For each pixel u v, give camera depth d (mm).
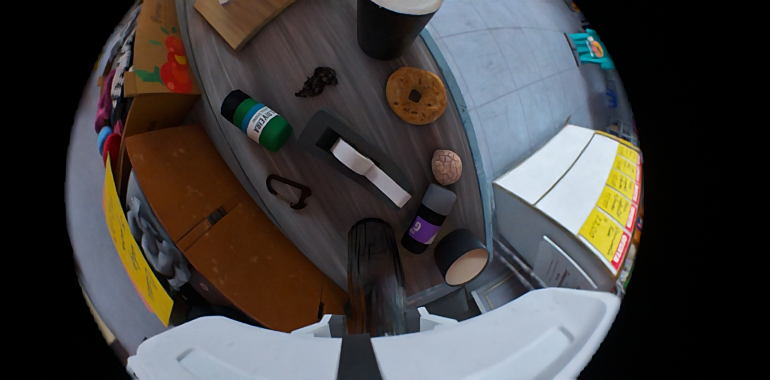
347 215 297
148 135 119
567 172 468
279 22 180
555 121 745
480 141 867
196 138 213
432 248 324
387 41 147
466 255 261
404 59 208
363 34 154
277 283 228
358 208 293
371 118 242
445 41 666
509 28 532
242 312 189
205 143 231
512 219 755
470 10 542
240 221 234
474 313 1559
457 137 248
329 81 216
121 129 115
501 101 765
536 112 752
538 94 696
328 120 189
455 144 252
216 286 143
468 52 676
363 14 113
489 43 625
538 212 503
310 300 262
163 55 112
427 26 639
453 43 665
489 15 526
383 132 249
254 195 286
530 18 404
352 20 185
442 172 246
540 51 535
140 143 104
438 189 239
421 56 205
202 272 136
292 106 235
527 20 431
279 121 210
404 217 298
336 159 218
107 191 89
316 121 186
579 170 397
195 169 193
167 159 147
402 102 208
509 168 917
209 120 235
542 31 421
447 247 287
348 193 283
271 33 188
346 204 290
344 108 237
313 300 268
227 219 213
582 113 625
